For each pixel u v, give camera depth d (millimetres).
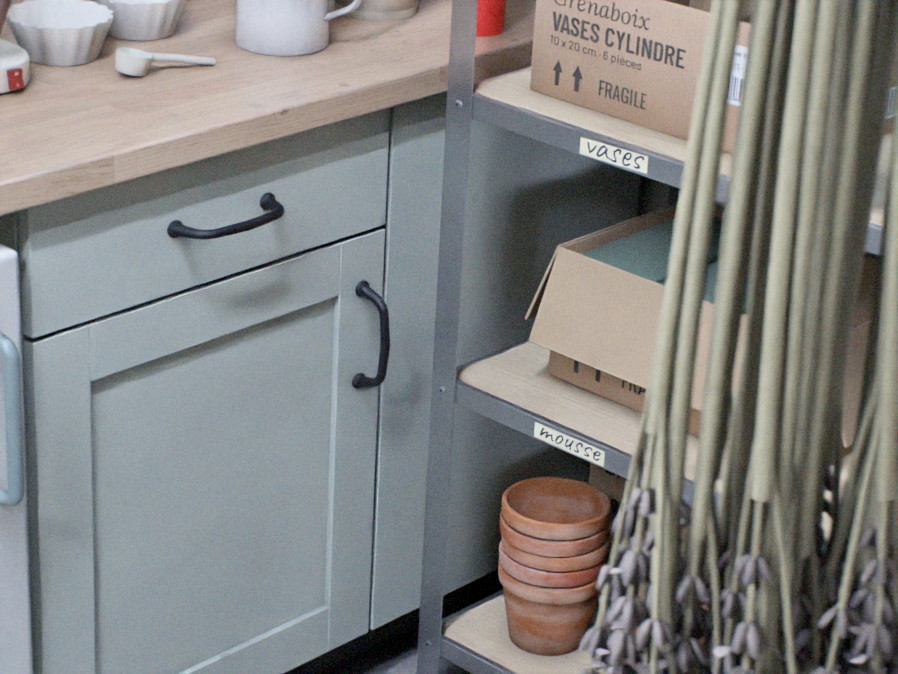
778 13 384
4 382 2309
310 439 2773
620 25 2498
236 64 2622
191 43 2684
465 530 3051
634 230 2807
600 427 2669
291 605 2860
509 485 3086
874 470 415
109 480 2554
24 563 2470
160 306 2503
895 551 427
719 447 419
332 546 2863
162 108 2476
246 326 2611
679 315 413
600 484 2974
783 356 401
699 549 428
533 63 2600
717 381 412
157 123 2433
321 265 2664
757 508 413
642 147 2462
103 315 2448
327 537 2861
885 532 409
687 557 467
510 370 2797
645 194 3098
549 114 2544
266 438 2715
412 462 2918
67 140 2374
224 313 2578
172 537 2660
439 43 2728
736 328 444
